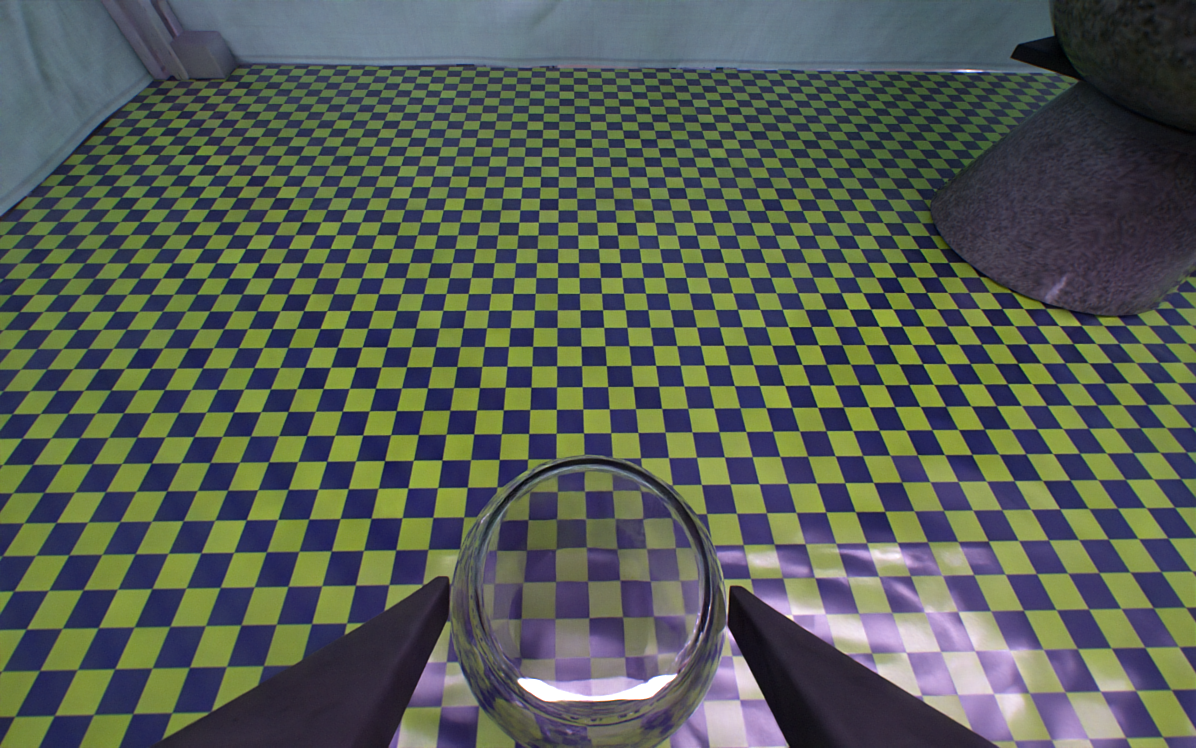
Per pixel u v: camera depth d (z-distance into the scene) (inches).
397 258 14.31
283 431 10.89
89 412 11.10
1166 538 9.80
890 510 10.05
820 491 10.27
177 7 19.86
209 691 8.04
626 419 11.22
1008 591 9.16
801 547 9.58
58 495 9.94
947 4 20.30
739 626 5.15
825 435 11.06
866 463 10.67
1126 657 8.55
